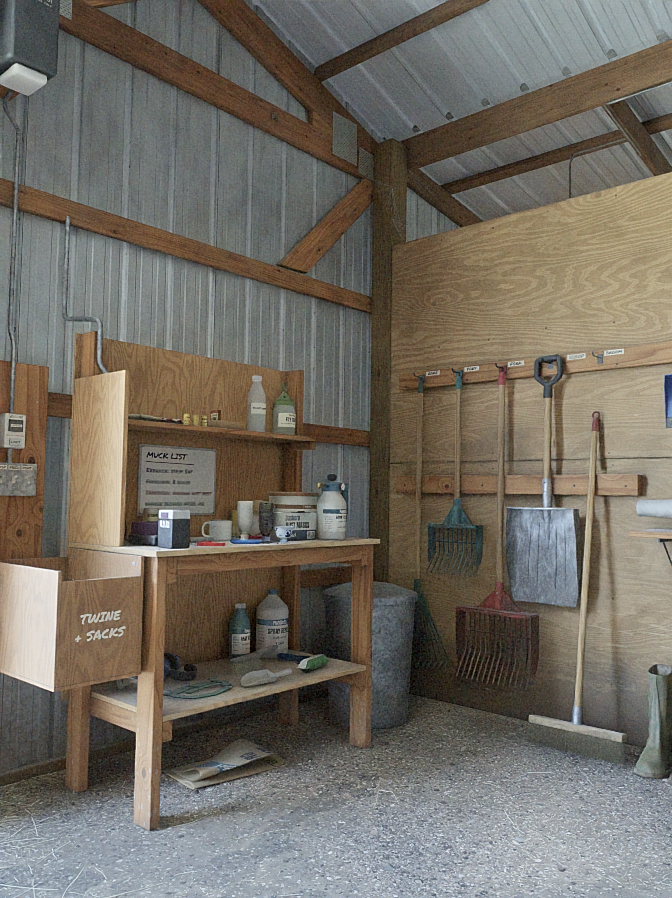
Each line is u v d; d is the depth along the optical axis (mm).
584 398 3408
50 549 2850
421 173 4694
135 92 3195
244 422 3340
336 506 3045
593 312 3403
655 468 3181
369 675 3126
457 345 3879
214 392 3219
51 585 2183
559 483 3403
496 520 3670
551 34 3542
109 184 3091
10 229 2780
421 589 3940
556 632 3432
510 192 4909
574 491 3354
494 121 3970
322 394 4015
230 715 3424
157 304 3245
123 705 2513
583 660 3126
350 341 4203
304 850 2214
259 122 3673
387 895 1970
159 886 1997
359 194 4232
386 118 4302
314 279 3933
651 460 3194
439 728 3396
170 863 2122
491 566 3674
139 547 2482
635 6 3315
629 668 3205
